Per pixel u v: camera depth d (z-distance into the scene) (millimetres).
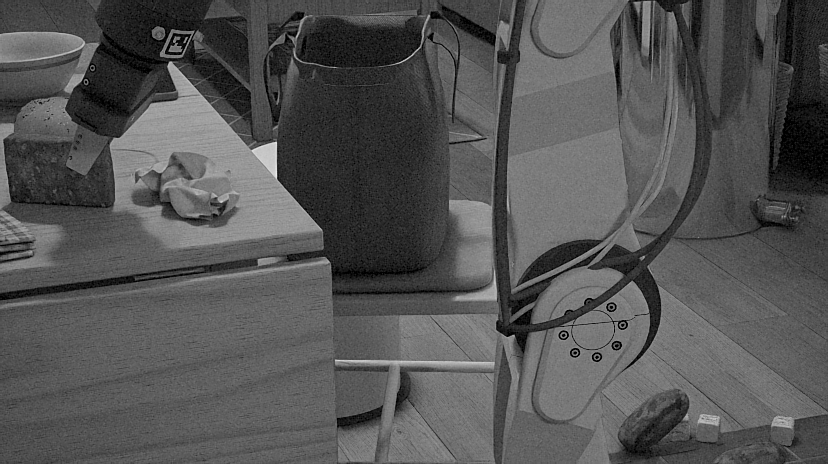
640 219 3659
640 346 1584
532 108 1520
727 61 3492
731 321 3195
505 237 1554
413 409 2859
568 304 1556
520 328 1581
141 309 1428
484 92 4804
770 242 3598
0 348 1397
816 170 4065
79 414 1439
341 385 2782
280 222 1505
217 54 4707
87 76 1470
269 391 1492
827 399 2866
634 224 3676
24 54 1974
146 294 1425
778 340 3106
